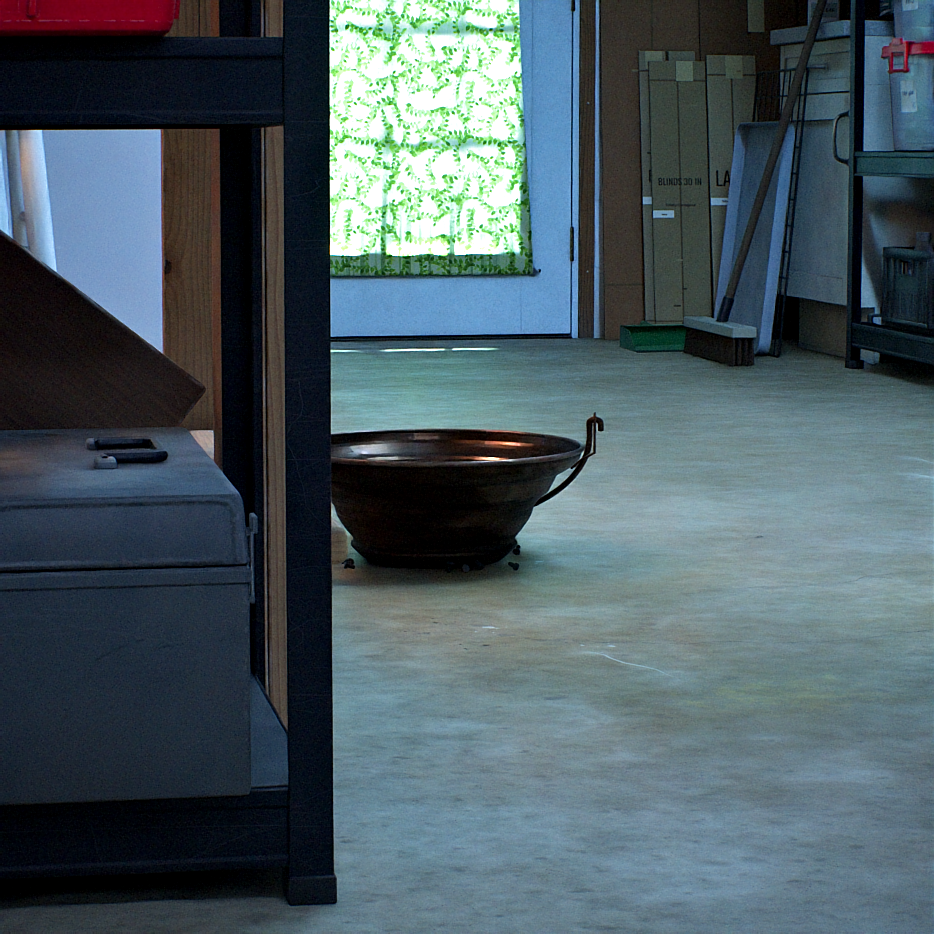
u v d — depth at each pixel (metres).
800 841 2.058
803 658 2.806
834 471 4.452
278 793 1.872
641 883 1.940
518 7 7.461
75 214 6.276
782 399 5.748
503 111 7.493
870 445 4.848
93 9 1.730
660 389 5.985
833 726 2.472
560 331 7.623
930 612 3.086
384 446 3.645
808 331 7.231
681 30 7.542
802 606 3.128
